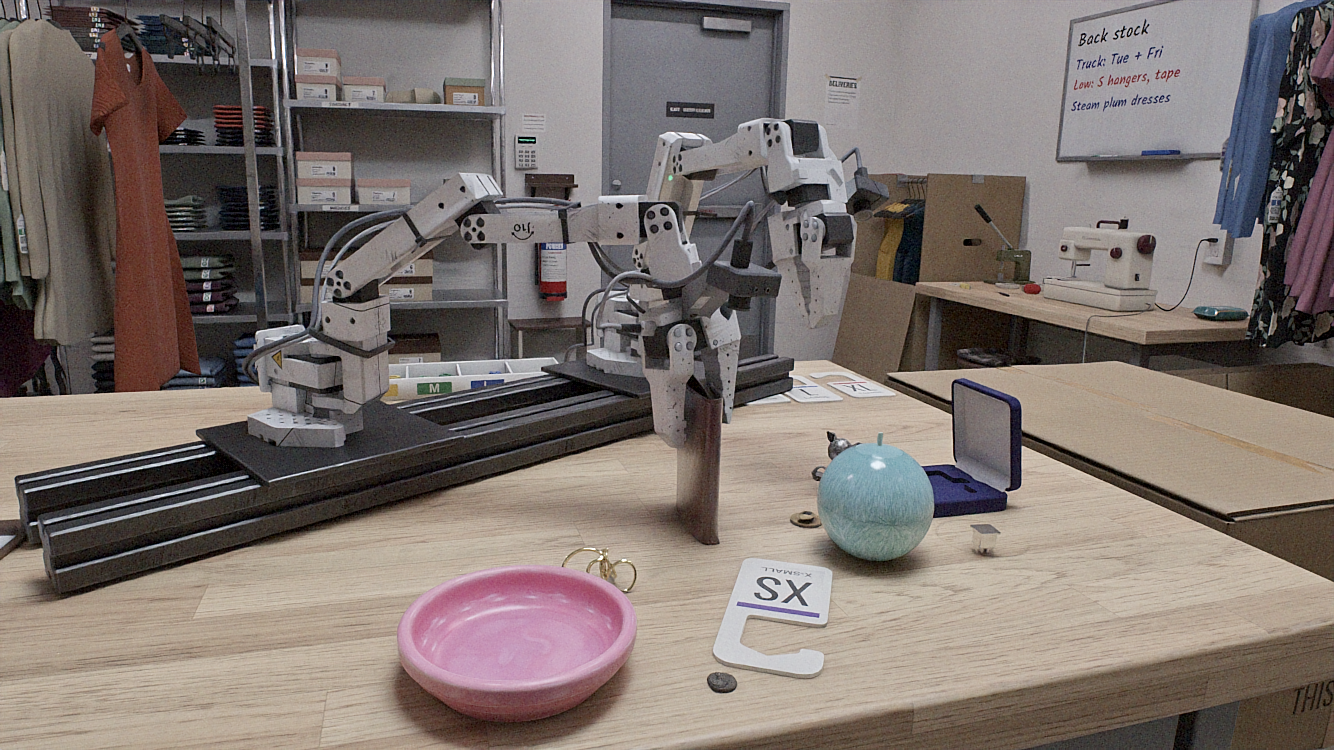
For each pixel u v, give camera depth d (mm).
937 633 473
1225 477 716
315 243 4001
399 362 3829
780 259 683
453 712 395
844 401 983
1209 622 487
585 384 897
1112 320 2618
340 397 649
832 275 657
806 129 668
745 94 4553
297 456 606
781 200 674
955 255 3664
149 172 2166
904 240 3932
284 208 3514
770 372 980
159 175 2211
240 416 876
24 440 782
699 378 873
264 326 2261
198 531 544
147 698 399
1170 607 504
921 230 3832
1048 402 957
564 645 440
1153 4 3019
